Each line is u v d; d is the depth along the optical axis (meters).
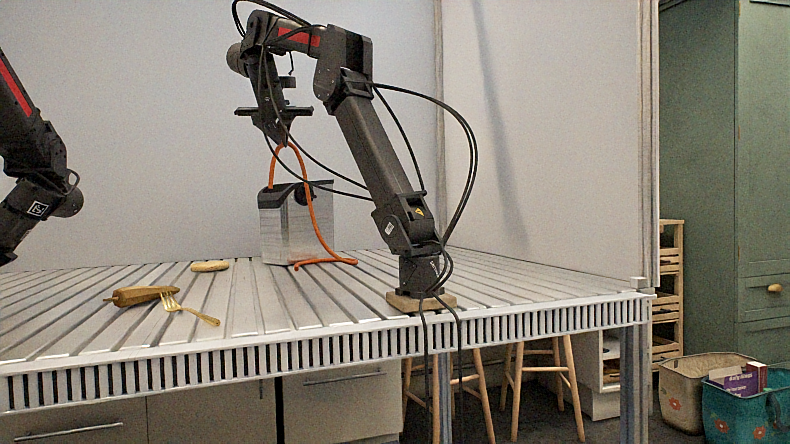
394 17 1.483
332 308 0.678
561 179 0.981
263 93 0.923
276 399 2.210
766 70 2.283
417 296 0.652
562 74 0.964
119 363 0.490
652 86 0.748
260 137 1.363
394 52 1.486
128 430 1.489
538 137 1.050
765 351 2.343
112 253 1.251
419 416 2.225
